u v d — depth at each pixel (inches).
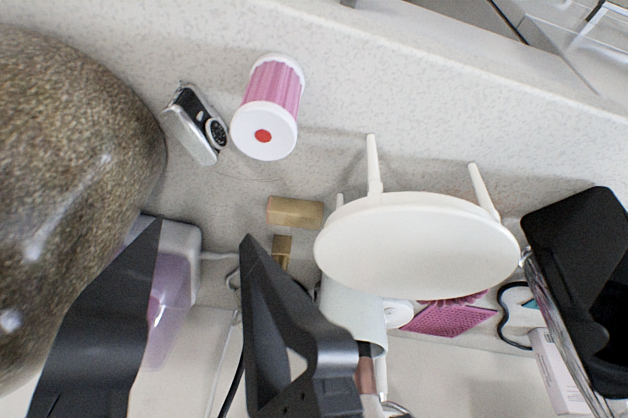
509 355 23.57
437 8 25.67
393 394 19.68
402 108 9.03
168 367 17.37
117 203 7.75
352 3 9.47
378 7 10.30
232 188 11.76
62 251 6.32
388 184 11.25
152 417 15.92
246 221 13.18
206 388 17.26
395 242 8.30
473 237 7.99
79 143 6.95
